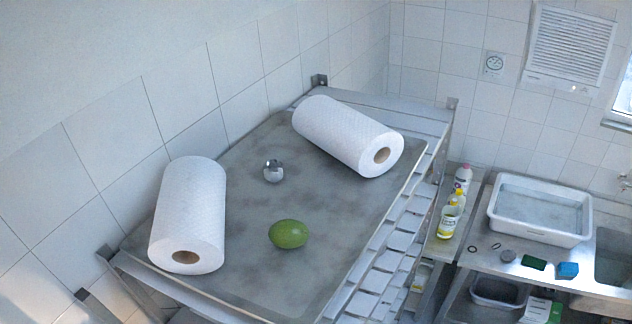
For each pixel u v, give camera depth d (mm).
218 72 856
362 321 912
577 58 1397
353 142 806
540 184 1855
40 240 551
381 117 1089
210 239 607
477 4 1500
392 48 1835
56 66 502
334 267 668
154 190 787
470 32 1603
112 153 660
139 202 756
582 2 1262
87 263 659
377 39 1673
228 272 664
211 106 874
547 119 1690
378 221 738
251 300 614
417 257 1537
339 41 1346
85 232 642
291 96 1178
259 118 1064
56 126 537
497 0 1445
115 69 608
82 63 544
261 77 1010
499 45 1578
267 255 696
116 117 645
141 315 834
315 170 894
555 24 1355
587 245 1637
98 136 621
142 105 692
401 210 791
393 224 767
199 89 820
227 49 855
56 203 571
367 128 812
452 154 2086
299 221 700
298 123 928
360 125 823
